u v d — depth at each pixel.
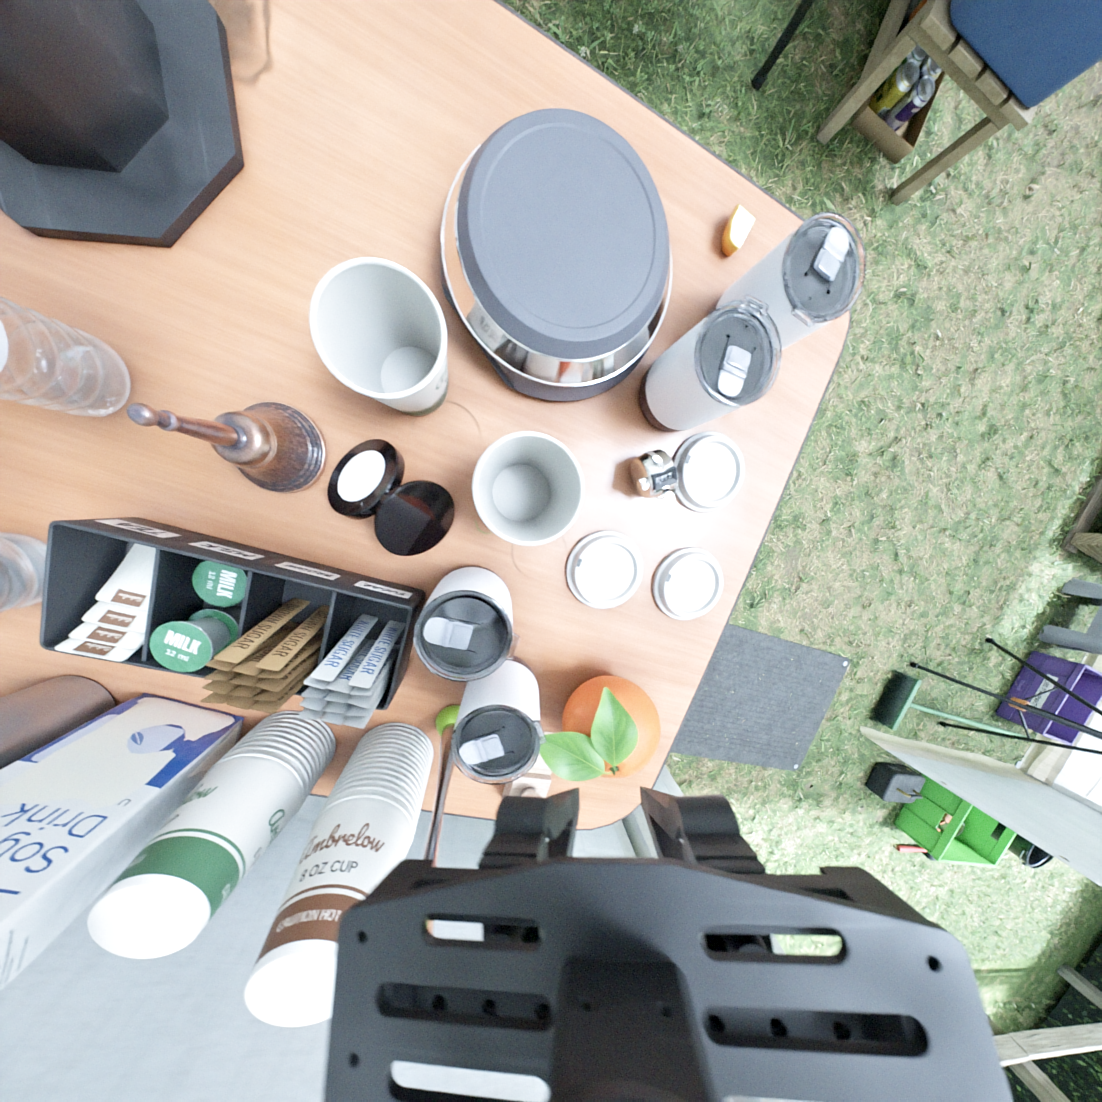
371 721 0.333
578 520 0.332
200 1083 0.212
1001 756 1.771
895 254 1.108
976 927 2.133
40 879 0.167
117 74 0.187
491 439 0.303
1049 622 1.644
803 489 1.220
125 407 0.248
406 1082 0.240
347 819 0.233
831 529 1.278
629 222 0.230
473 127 0.254
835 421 1.190
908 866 1.812
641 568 0.338
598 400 0.313
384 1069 0.073
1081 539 1.492
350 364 0.225
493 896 0.080
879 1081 0.063
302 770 0.277
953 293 1.176
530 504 0.315
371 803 0.247
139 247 0.232
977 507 1.399
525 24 0.247
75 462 0.249
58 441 0.244
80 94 0.183
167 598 0.245
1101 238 1.251
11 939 0.156
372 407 0.280
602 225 0.227
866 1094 0.062
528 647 0.349
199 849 0.198
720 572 0.355
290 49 0.226
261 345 0.257
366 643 0.305
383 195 0.252
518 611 0.339
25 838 0.178
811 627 1.354
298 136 0.236
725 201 0.299
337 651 0.253
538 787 0.353
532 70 0.254
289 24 0.223
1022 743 1.808
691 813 0.114
